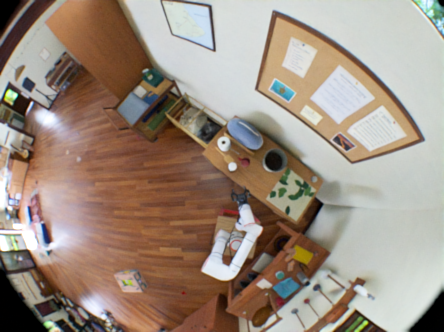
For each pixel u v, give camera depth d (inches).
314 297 33.20
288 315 33.35
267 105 43.29
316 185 54.49
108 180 86.74
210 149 58.61
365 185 36.33
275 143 59.04
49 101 102.28
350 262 33.45
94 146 93.31
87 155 91.46
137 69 69.74
